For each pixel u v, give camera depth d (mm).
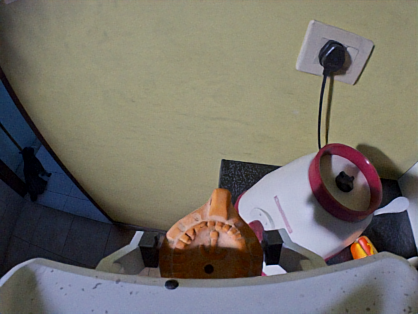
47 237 1057
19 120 1197
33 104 405
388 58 244
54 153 586
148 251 110
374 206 227
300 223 263
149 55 308
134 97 383
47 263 74
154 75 340
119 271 86
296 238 265
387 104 316
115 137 488
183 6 240
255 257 112
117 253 100
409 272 58
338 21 223
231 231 115
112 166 604
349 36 231
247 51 290
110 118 435
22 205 1139
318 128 365
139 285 71
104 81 353
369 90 303
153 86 359
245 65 311
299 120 390
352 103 334
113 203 866
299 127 405
